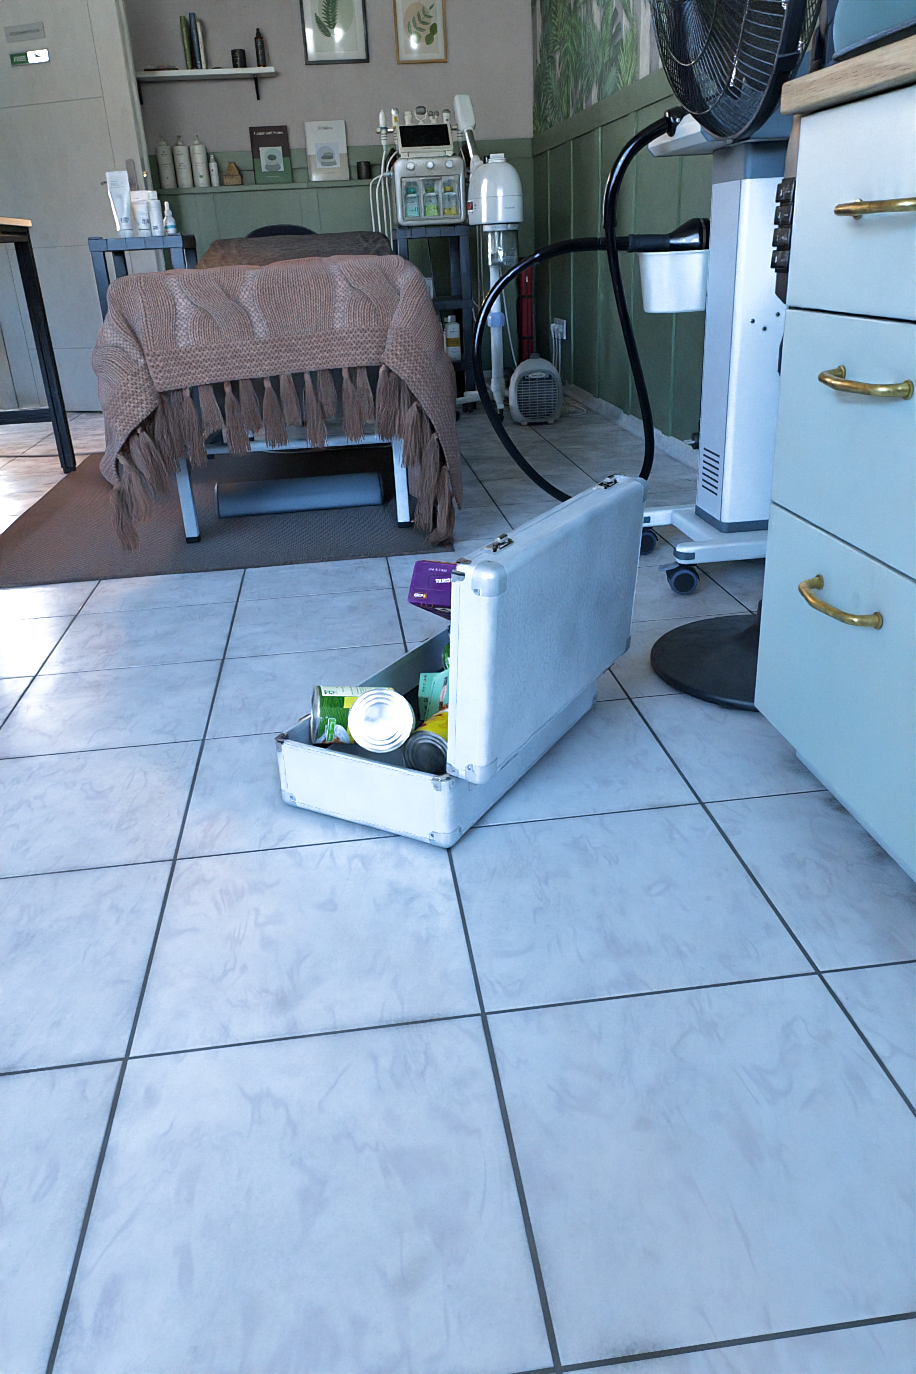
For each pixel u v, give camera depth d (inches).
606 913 42.51
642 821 49.02
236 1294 27.80
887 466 37.72
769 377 76.30
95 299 183.22
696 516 86.12
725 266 75.30
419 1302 27.32
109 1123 33.58
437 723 47.82
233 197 189.65
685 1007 37.13
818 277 41.64
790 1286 27.22
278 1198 30.53
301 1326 26.88
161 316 83.88
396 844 48.23
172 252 130.59
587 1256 28.29
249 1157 31.96
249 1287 27.96
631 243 80.21
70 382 192.00
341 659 70.43
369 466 130.94
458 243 176.13
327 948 41.30
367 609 79.94
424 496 89.61
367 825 49.50
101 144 171.16
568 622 48.93
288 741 50.12
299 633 75.67
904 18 33.39
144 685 67.90
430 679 57.88
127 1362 26.26
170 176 187.59
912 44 32.52
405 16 184.95
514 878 45.17
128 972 40.56
